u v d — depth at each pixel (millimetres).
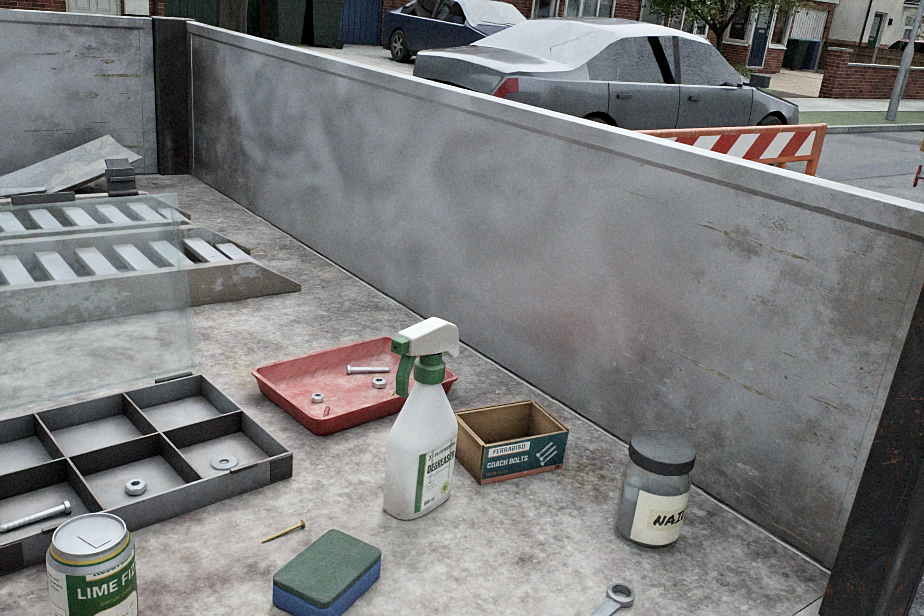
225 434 1032
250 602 774
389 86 1437
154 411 1071
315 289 1558
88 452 918
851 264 835
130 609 687
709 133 3842
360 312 1473
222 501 915
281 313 1433
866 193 821
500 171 1244
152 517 861
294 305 1473
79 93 2072
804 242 872
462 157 1312
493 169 1256
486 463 986
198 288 1415
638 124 7467
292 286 1528
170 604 761
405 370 849
